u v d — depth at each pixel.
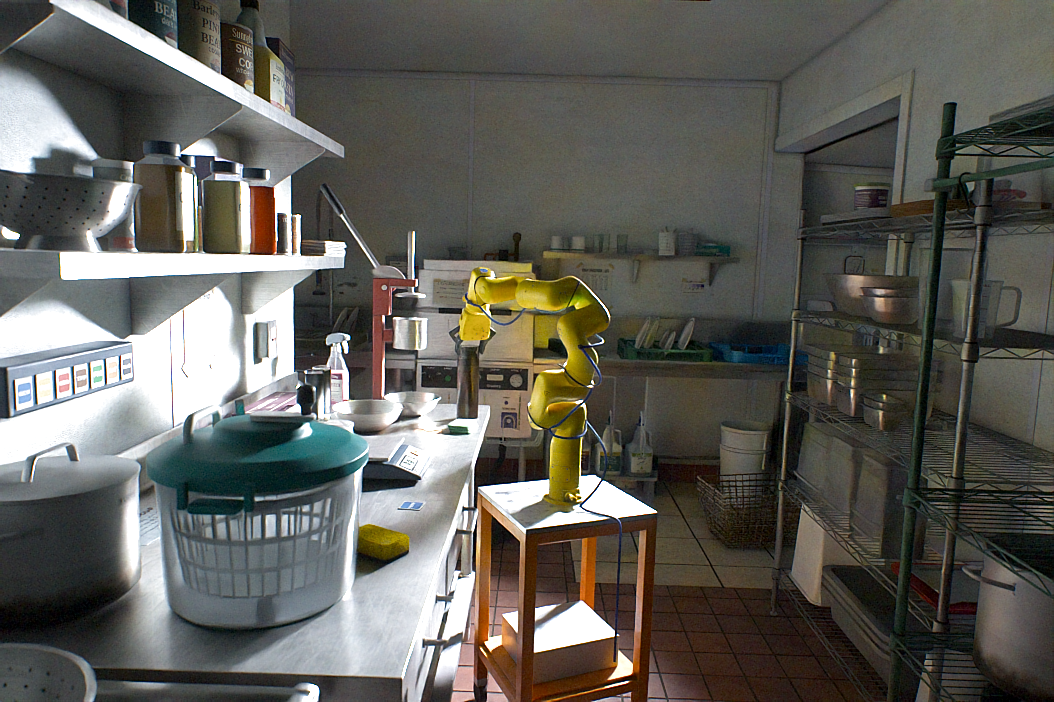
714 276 4.595
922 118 2.858
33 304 1.322
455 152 4.646
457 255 4.437
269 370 2.516
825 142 4.213
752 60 4.117
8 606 1.038
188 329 1.912
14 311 1.275
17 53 1.262
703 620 2.997
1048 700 1.447
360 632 1.067
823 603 2.719
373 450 1.821
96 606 1.095
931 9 2.817
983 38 2.478
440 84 4.598
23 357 1.255
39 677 0.820
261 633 1.056
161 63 1.314
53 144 1.363
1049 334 2.097
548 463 4.143
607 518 2.070
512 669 2.200
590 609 2.381
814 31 3.580
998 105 2.385
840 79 3.656
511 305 4.060
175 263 1.231
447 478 1.822
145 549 1.338
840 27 3.509
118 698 0.906
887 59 3.164
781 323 4.699
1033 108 1.411
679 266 4.713
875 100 3.235
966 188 2.096
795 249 4.688
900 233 2.888
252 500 0.996
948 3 2.700
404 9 3.441
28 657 0.827
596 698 2.132
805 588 2.820
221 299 2.113
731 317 4.748
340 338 2.626
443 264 4.055
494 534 3.840
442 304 4.065
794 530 3.772
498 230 4.701
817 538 2.755
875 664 2.278
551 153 4.639
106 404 1.559
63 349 1.366
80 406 1.469
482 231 4.703
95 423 1.522
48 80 1.344
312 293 4.766
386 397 2.543
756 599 3.205
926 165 2.818
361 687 0.958
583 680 2.154
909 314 2.283
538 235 4.702
